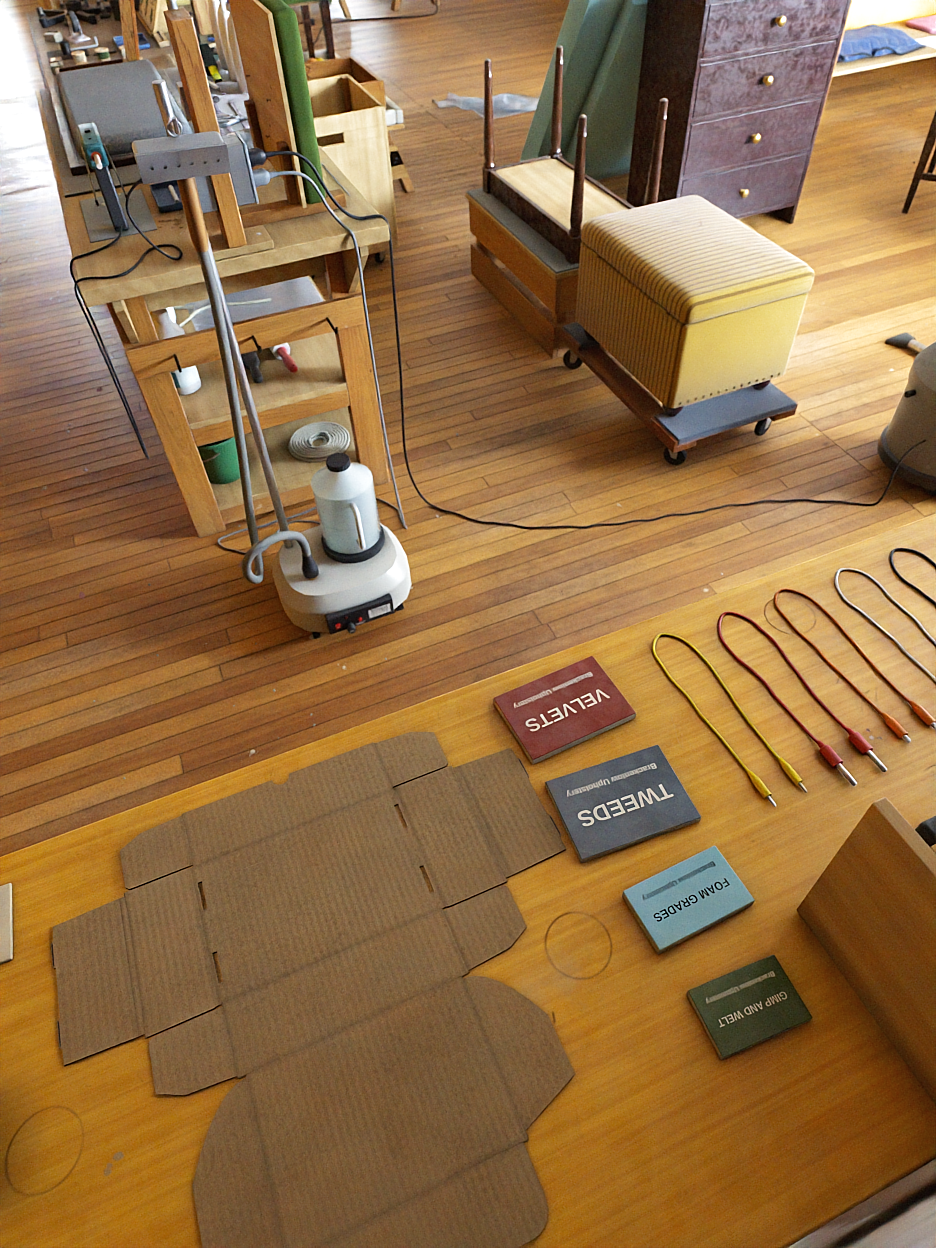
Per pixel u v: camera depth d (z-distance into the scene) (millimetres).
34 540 2482
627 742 997
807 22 3080
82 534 2492
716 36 2979
